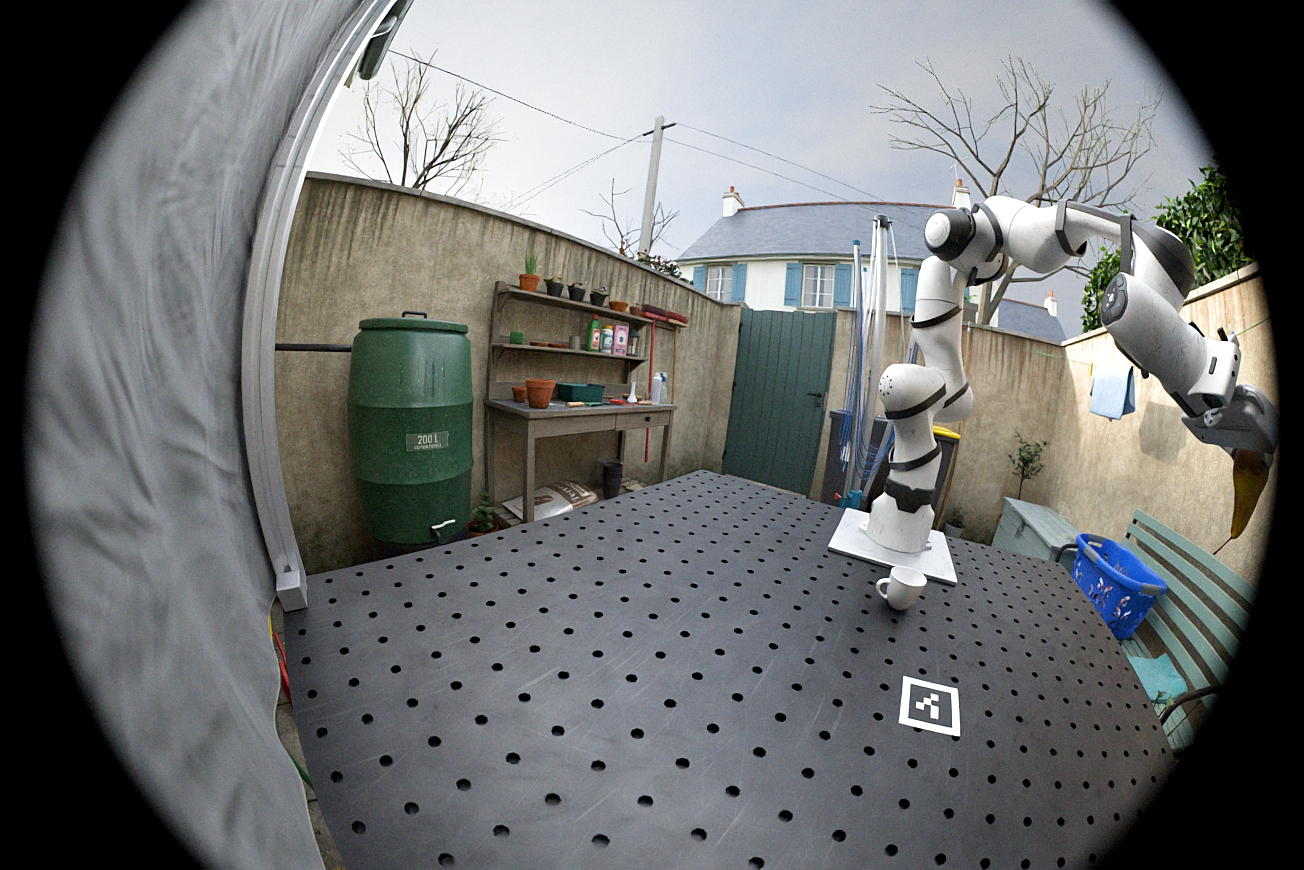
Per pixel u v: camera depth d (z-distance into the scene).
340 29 0.128
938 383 0.545
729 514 0.792
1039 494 1.801
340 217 0.992
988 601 0.396
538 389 1.625
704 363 3.662
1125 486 0.686
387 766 0.146
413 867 0.066
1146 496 0.490
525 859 0.104
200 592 0.088
